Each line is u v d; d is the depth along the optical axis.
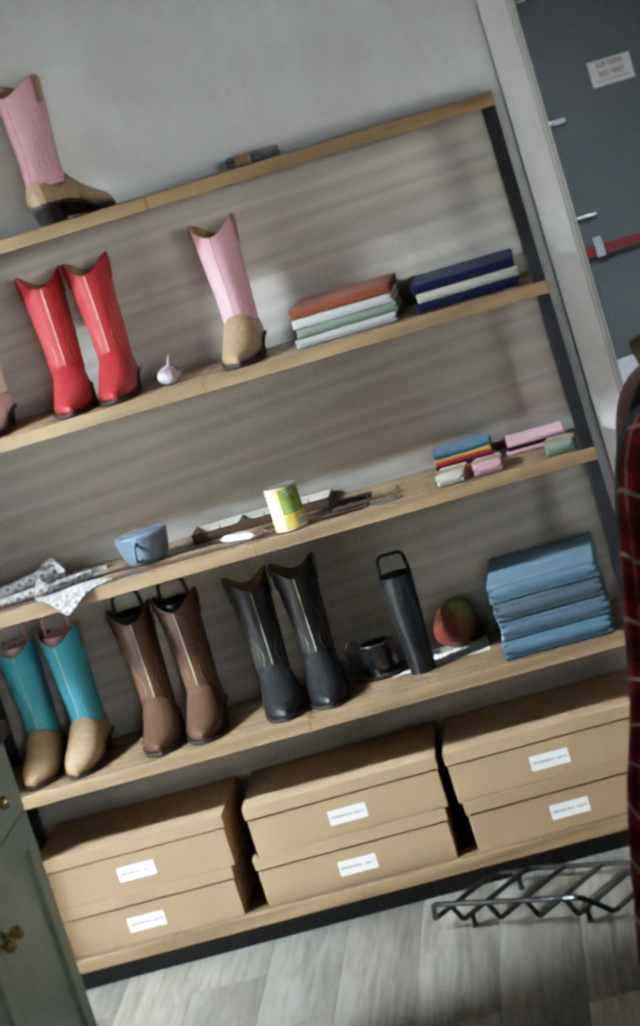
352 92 5.825
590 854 5.757
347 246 5.877
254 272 5.903
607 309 11.802
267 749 6.110
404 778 5.754
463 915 5.478
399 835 5.776
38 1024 4.313
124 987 5.833
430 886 5.796
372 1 5.785
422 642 5.808
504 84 5.788
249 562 6.029
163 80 5.850
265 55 5.824
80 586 5.739
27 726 5.968
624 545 2.601
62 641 5.896
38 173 5.594
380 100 5.824
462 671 5.722
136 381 5.739
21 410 6.000
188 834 5.804
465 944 5.427
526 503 5.958
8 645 6.012
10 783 4.548
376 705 5.695
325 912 5.825
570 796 5.732
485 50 5.788
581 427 5.551
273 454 5.978
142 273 5.921
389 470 5.966
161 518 6.024
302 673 6.070
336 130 5.843
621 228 11.730
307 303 5.695
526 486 5.951
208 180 5.507
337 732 6.091
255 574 6.034
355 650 6.051
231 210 5.880
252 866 6.074
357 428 5.953
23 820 4.563
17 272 5.941
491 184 5.829
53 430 5.631
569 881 5.629
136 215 5.897
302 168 5.852
